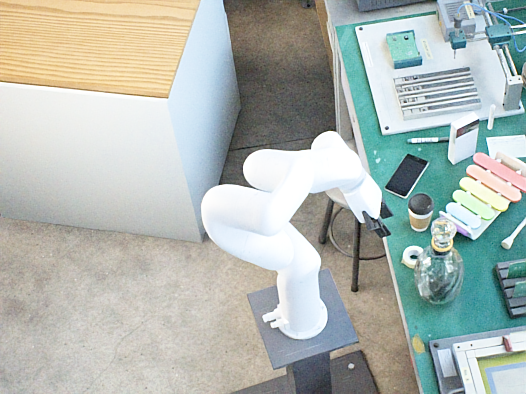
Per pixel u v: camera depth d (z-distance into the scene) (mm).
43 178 3463
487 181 2657
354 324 3363
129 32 3136
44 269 3593
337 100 3423
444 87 2886
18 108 3158
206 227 2054
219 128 3654
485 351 2358
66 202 3561
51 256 3622
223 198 2018
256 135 3866
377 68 2977
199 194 3482
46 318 3476
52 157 3345
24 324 3469
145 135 3139
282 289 2332
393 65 2974
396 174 2756
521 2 3103
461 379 2336
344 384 3229
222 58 3579
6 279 3582
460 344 2374
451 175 2749
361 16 3181
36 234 3684
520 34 3027
